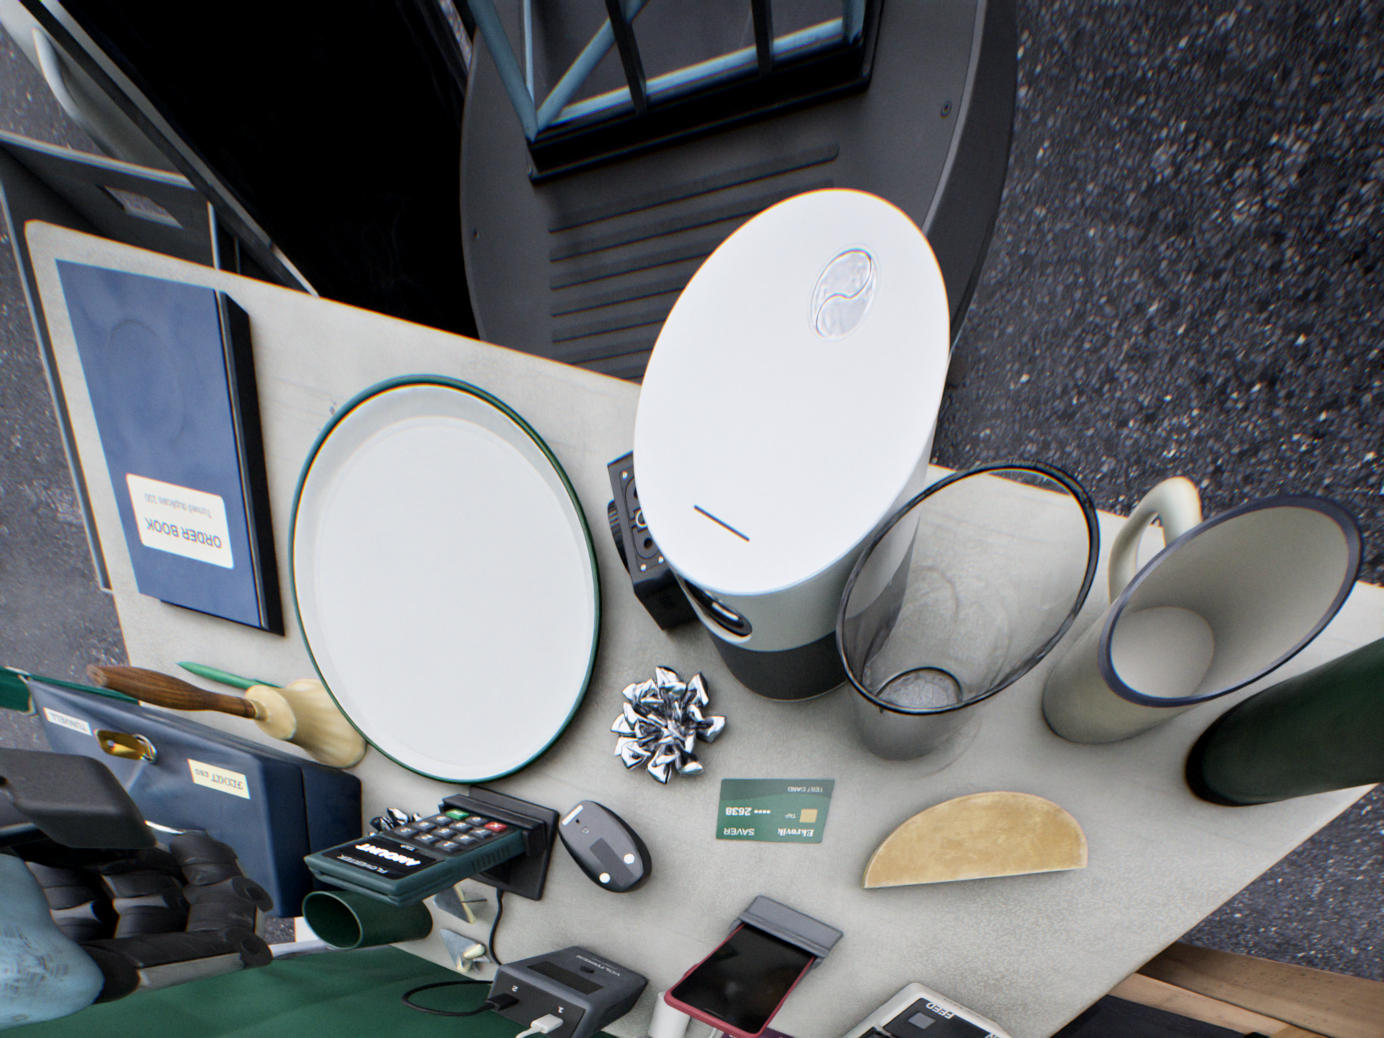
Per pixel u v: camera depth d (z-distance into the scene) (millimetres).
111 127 627
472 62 456
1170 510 194
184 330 296
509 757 382
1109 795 296
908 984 395
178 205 637
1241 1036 473
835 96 411
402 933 479
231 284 288
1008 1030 392
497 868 415
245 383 305
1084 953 346
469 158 485
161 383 314
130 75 440
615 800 384
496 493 298
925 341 151
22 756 97
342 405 303
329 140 472
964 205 438
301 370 300
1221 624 240
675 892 411
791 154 432
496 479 294
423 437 294
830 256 148
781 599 199
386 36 446
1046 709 278
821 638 237
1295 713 210
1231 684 218
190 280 292
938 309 148
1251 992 293
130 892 202
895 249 144
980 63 389
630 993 426
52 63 572
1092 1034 512
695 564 195
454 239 562
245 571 361
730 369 166
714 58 408
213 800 396
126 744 377
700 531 190
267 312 290
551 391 273
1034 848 300
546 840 403
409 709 385
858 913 377
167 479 343
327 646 377
